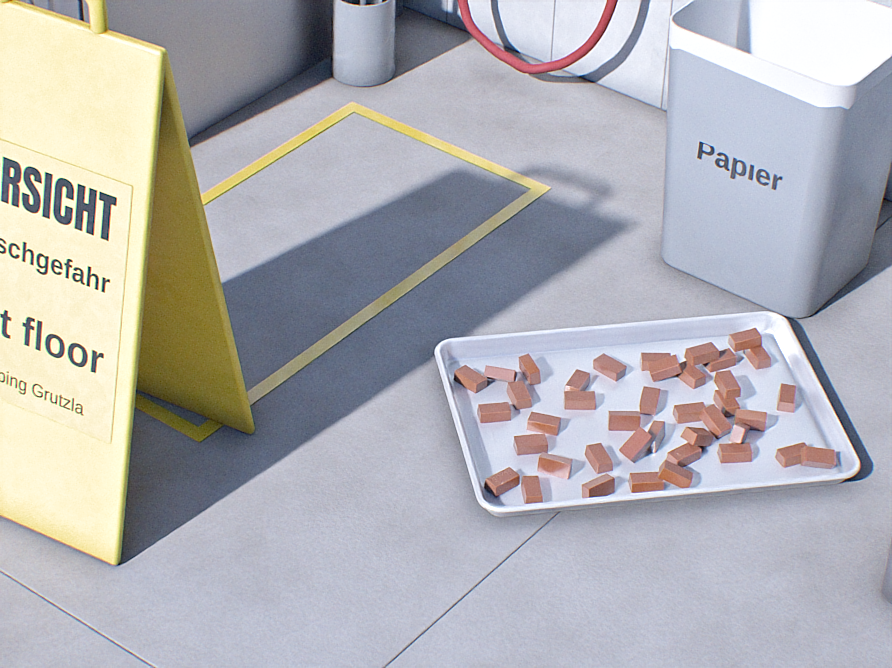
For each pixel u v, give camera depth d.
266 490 2.533
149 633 2.343
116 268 2.278
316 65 3.314
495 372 2.689
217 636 2.342
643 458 2.596
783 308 2.823
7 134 2.291
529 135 3.171
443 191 3.047
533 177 3.082
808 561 2.463
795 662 2.336
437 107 3.226
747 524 2.510
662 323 2.774
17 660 2.306
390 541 2.470
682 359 2.753
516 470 2.573
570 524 2.501
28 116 2.269
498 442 2.613
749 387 2.711
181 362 2.569
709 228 2.833
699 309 2.841
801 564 2.459
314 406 2.659
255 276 2.872
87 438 2.376
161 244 2.409
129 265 2.269
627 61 3.237
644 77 3.231
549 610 2.388
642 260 2.926
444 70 3.313
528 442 2.592
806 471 2.586
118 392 2.333
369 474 2.561
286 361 2.729
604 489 2.533
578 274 2.896
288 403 2.662
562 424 2.643
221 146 3.124
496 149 3.138
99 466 2.380
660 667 2.324
